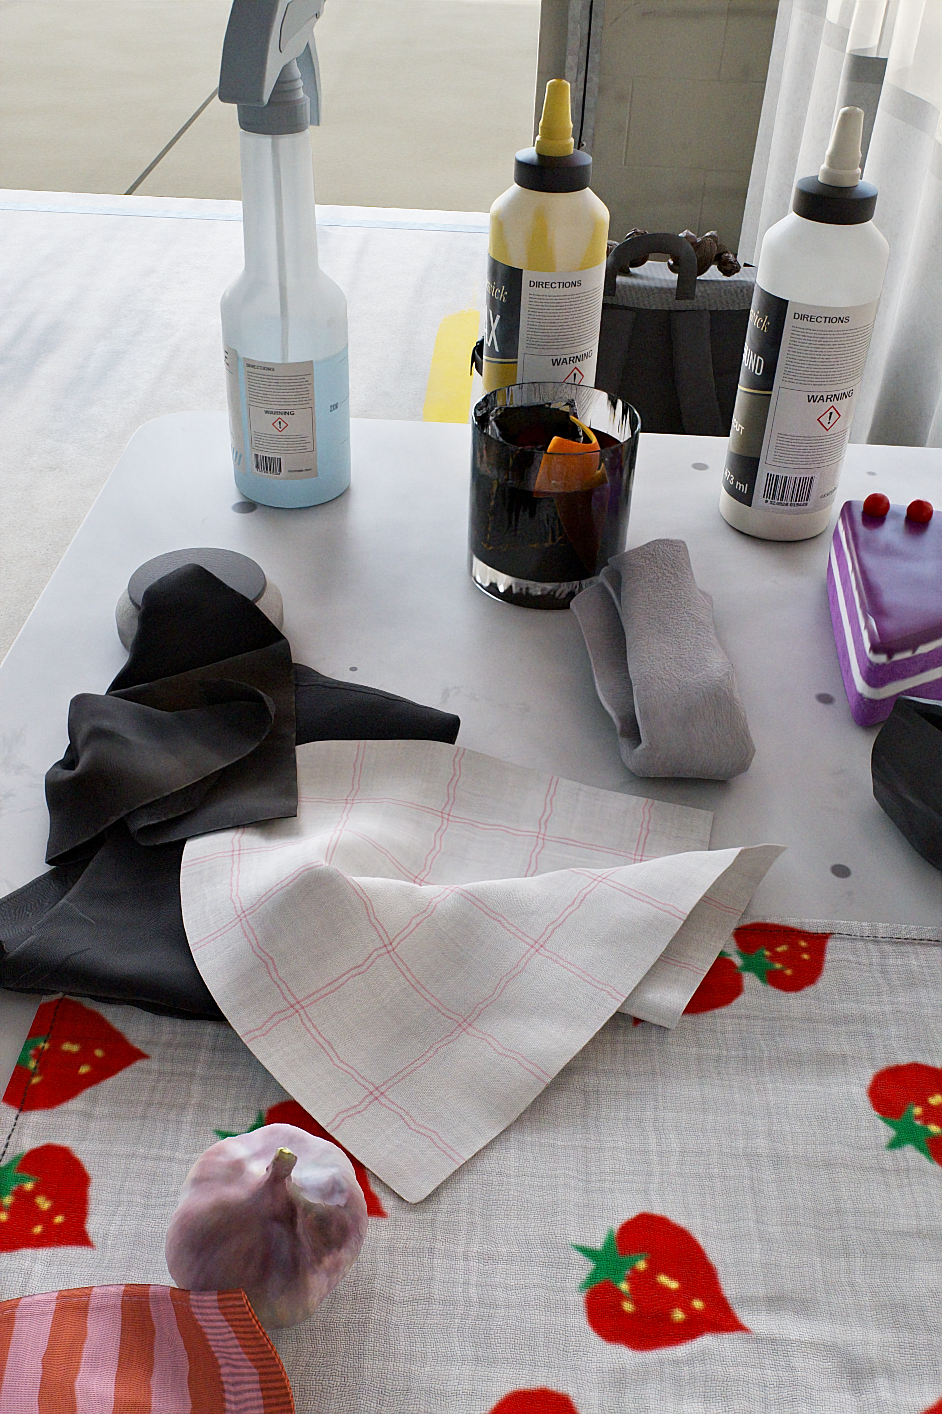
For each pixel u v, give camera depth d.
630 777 0.575
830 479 0.724
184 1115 0.430
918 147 1.718
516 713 0.609
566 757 0.584
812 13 2.347
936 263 1.575
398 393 2.654
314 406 0.718
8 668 0.624
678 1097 0.441
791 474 0.714
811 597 0.697
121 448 2.423
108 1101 0.433
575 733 0.598
